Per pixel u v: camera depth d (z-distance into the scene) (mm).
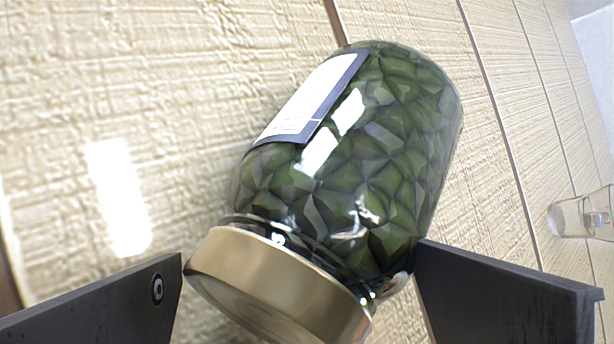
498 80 351
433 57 277
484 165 293
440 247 91
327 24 208
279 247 91
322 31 204
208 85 154
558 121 462
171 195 135
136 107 133
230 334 138
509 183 318
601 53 766
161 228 131
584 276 420
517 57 406
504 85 359
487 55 347
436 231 233
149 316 84
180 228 135
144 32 140
